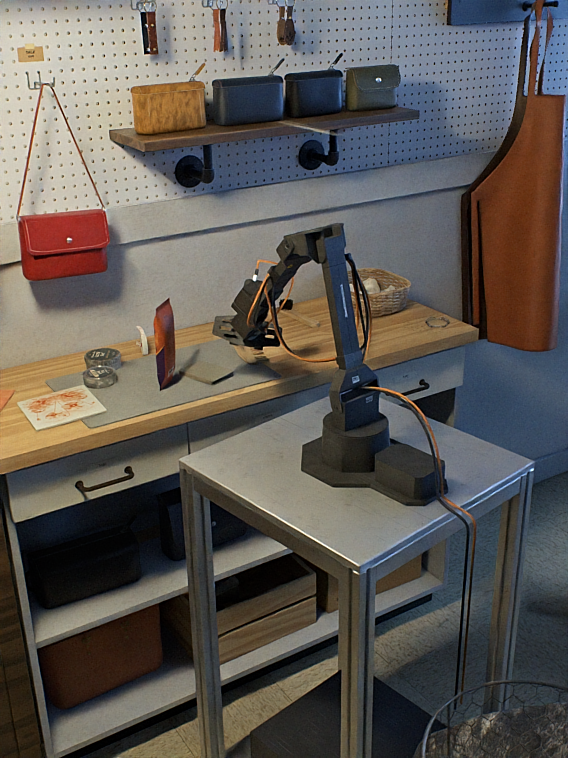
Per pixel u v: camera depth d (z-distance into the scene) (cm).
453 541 313.4
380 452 166.7
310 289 260.1
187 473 175.6
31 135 196.3
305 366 217.9
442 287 287.4
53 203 211.9
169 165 224.0
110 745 233.4
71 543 220.3
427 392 240.1
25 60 197.7
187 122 208.7
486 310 298.0
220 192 232.0
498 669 192.2
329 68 226.5
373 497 162.9
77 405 197.8
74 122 208.0
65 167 210.5
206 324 244.4
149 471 201.6
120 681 235.7
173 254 233.0
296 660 260.6
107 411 196.4
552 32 275.4
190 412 199.0
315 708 209.9
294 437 184.0
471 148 274.1
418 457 164.8
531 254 278.0
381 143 255.8
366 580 148.1
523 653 262.3
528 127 268.1
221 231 238.2
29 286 215.6
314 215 252.1
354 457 167.8
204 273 239.8
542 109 263.9
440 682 252.2
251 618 244.3
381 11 241.1
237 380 210.1
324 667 258.2
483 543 312.1
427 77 256.4
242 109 214.0
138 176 220.7
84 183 216.6
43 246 201.8
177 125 207.5
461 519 156.6
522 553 181.6
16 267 212.4
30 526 235.2
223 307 246.5
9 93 198.4
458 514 157.1
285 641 252.2
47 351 223.7
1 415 196.3
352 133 249.5
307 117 225.6
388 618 276.3
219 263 241.2
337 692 214.4
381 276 262.0
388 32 244.5
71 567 214.2
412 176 263.3
